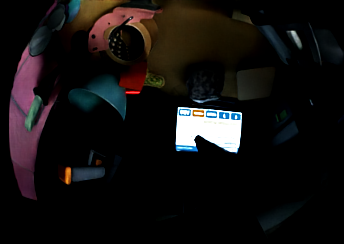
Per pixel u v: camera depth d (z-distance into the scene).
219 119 0.346
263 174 0.440
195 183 0.425
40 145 0.347
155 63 0.239
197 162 0.466
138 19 0.102
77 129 0.490
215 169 0.122
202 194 0.404
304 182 0.257
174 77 0.277
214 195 0.064
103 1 0.075
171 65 0.244
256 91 0.254
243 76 0.223
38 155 0.300
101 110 0.303
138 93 0.337
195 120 0.349
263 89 0.242
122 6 0.081
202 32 0.166
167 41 0.189
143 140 0.071
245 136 0.534
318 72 0.116
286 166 0.433
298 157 0.351
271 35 0.055
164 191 0.403
